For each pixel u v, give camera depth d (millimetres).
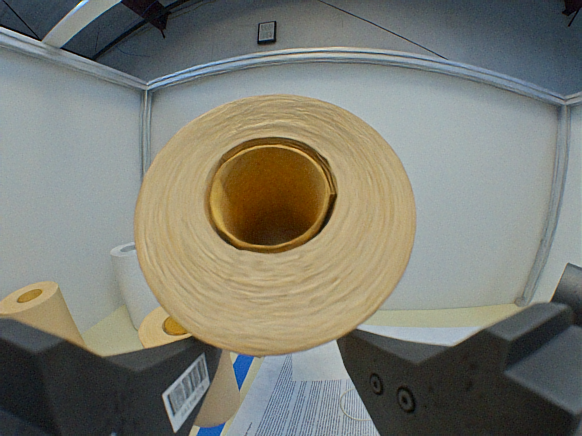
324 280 64
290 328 58
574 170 295
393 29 1206
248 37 1431
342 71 437
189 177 80
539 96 302
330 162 84
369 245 69
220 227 72
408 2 1097
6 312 146
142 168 575
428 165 451
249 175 101
